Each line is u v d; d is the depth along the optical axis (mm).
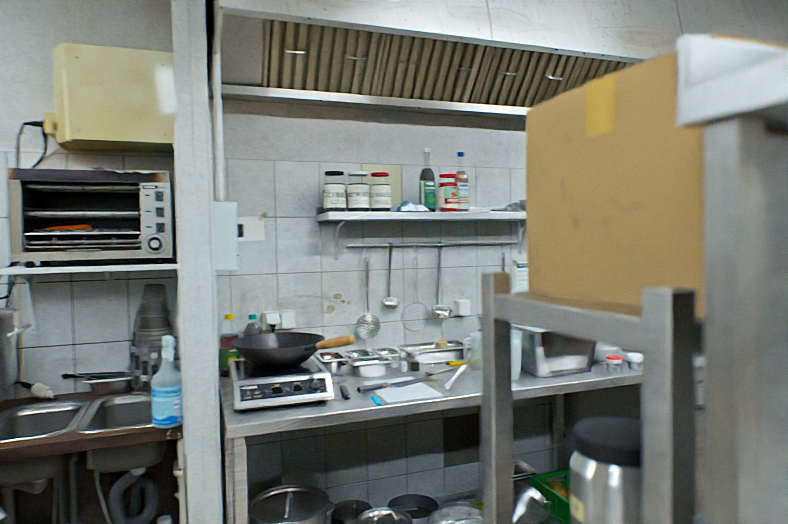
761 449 424
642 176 579
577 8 1833
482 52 2467
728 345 419
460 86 2545
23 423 1958
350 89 2421
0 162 2055
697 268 522
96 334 2180
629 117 594
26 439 1640
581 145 665
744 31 2103
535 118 752
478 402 1963
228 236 1734
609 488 688
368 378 2216
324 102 2404
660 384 481
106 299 2189
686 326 476
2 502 2087
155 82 2010
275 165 2404
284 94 2306
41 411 1983
